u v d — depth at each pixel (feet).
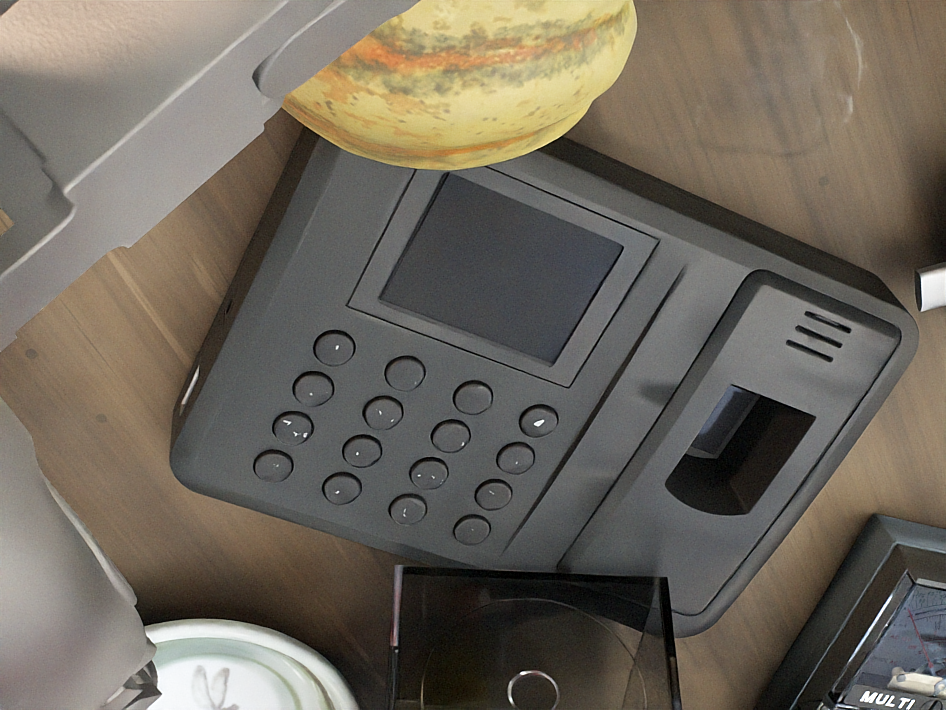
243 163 1.057
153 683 0.775
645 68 1.058
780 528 1.215
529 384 1.106
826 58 1.073
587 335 1.088
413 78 0.743
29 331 1.110
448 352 1.080
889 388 1.156
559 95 0.767
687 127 1.089
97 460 1.184
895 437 1.285
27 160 0.415
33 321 1.106
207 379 1.065
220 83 0.412
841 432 1.166
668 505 1.173
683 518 1.183
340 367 1.075
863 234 1.162
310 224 1.006
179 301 1.113
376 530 1.166
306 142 1.012
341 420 1.101
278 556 1.266
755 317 1.088
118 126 0.396
